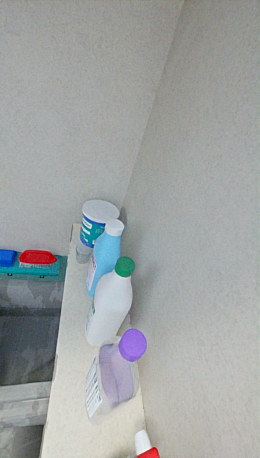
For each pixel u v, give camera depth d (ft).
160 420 1.210
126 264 1.245
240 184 0.859
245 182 0.835
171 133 1.604
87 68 1.892
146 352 1.512
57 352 1.542
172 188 1.465
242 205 0.834
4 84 1.883
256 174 0.788
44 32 1.712
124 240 2.532
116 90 2.032
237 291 0.801
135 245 2.097
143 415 1.395
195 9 1.492
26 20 1.659
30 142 2.219
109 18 1.714
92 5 1.657
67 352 1.561
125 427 1.323
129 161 2.519
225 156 0.971
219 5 1.201
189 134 1.329
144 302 1.676
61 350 1.560
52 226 2.970
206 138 1.140
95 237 2.418
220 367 0.832
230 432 0.754
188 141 1.330
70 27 1.714
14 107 2.001
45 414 2.419
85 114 2.126
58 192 2.643
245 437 0.698
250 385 0.700
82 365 1.521
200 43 1.351
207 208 1.052
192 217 1.174
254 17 0.920
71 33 1.736
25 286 3.512
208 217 1.035
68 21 1.692
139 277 1.864
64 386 1.396
